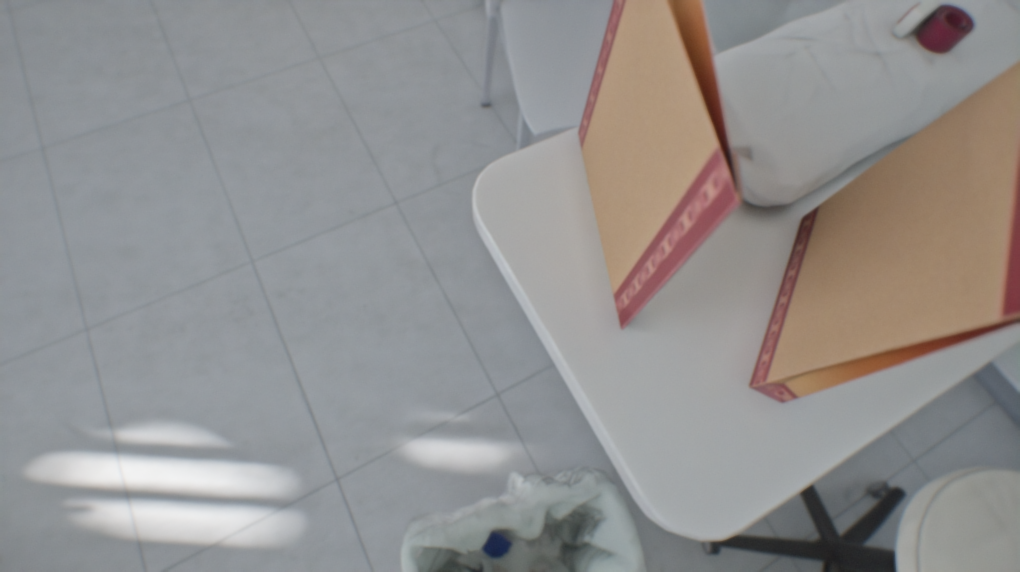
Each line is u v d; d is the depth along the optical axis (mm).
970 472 680
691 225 298
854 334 335
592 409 429
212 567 1020
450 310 1265
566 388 1203
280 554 1036
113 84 1487
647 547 1078
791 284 461
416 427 1149
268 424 1135
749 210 516
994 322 239
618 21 387
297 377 1179
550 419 1173
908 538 656
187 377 1166
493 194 507
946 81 499
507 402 1183
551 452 1144
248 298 1249
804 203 523
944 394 1248
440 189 1405
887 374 454
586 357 445
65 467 1078
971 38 516
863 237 384
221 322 1222
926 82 490
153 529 1041
